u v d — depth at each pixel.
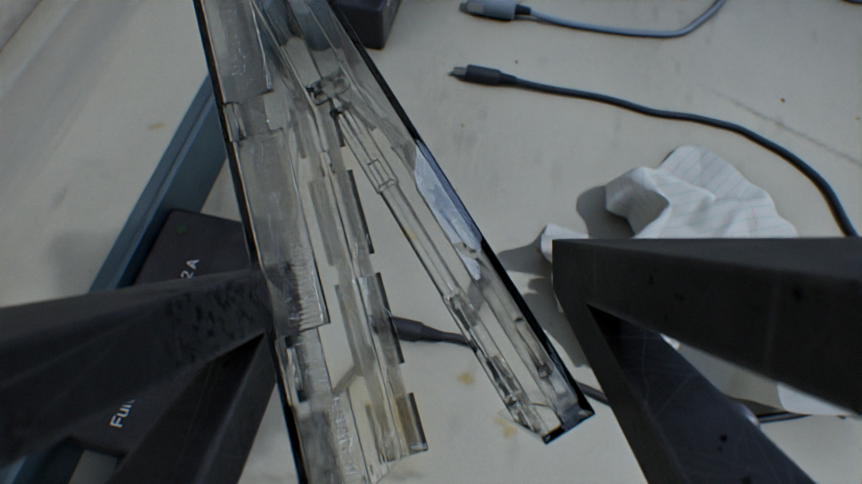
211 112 0.380
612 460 0.323
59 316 0.058
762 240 0.069
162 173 0.402
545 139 0.426
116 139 0.420
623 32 0.474
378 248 0.382
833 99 0.448
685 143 0.426
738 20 0.487
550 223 0.393
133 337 0.063
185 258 0.334
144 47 0.462
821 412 0.297
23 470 0.277
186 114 0.426
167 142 0.419
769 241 0.067
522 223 0.393
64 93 0.439
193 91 0.442
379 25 0.443
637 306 0.077
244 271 0.098
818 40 0.478
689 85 0.453
